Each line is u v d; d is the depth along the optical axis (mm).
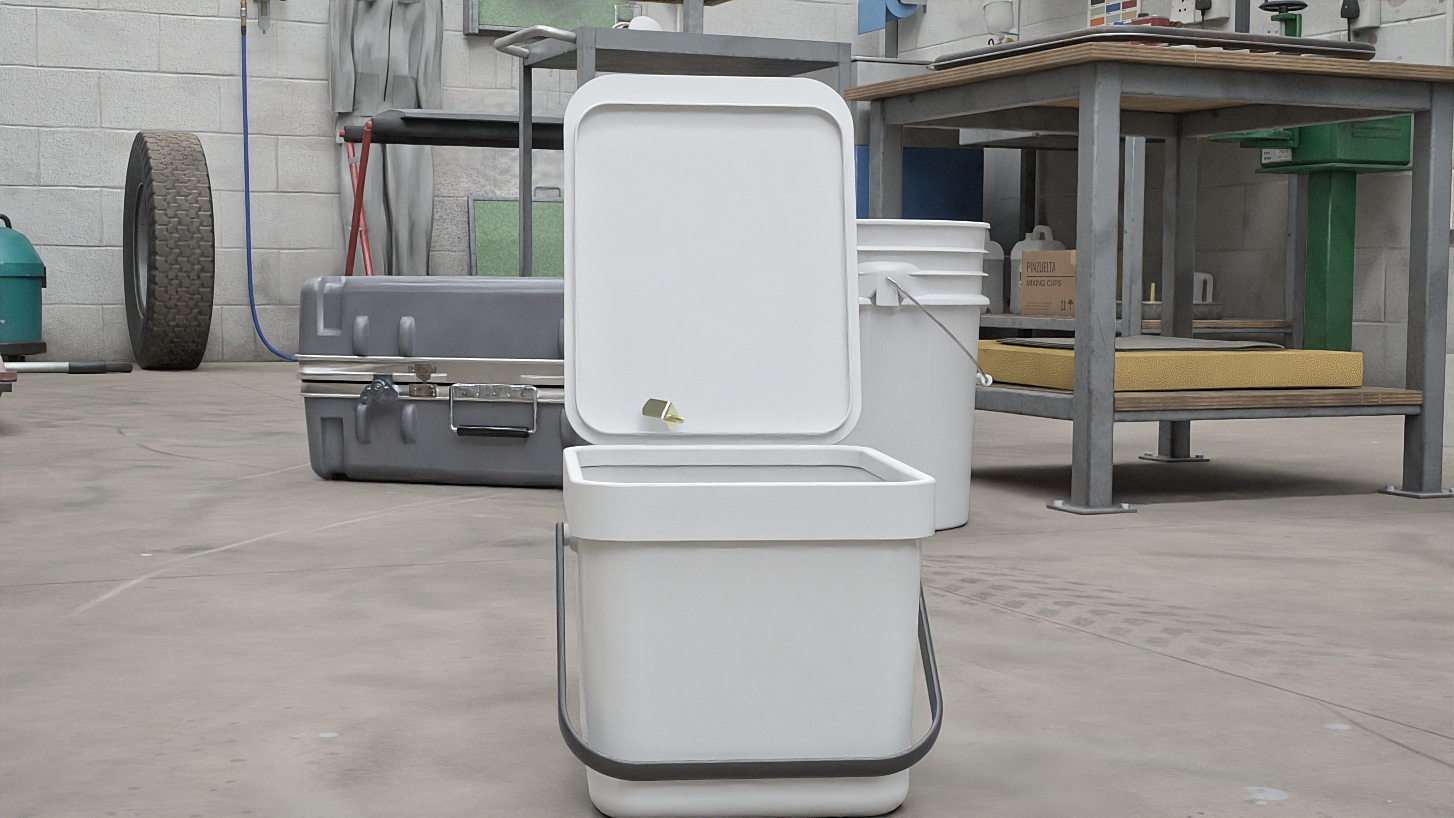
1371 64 2649
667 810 1064
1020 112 3145
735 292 1316
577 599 1220
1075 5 6601
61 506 2530
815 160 1338
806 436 1304
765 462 1289
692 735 1060
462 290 2775
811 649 1062
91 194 6698
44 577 1930
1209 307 5512
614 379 1298
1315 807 1114
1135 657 1559
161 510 2495
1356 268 5384
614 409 1294
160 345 6182
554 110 7341
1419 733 1300
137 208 6508
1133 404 2569
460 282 2783
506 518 2439
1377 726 1320
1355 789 1154
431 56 6975
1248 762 1218
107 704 1358
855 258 1329
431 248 7187
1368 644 1623
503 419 2775
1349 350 5198
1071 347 2828
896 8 7491
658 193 1323
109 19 6683
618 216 1317
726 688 1059
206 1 6809
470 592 1858
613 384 1297
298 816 1079
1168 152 3292
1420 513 2569
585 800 1116
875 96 3021
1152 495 2765
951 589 1899
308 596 1827
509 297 2755
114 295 6751
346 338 2822
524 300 2750
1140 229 5271
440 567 2018
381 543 2199
